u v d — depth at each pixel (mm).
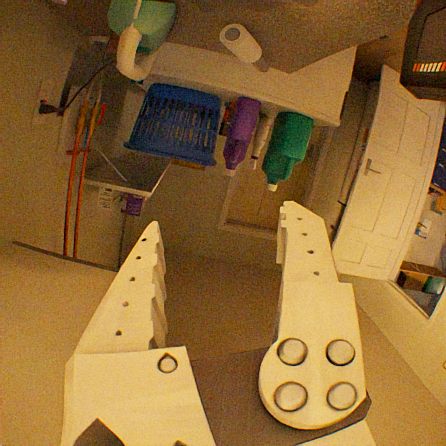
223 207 3039
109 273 569
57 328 367
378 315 2620
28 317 357
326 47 421
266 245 3256
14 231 560
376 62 2004
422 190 2386
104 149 1258
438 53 127
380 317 2580
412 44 144
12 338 300
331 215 3232
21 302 379
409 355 2003
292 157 927
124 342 65
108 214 1688
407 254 3588
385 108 2076
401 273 3419
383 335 2420
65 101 802
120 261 2379
